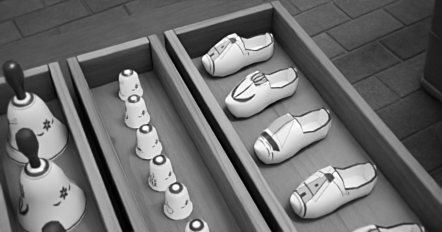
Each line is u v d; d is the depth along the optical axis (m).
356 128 0.479
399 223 0.431
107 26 0.605
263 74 0.496
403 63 1.579
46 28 1.708
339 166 0.468
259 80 0.492
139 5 1.777
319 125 0.489
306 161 0.472
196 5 0.627
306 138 0.463
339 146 0.482
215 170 0.443
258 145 0.456
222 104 0.517
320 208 0.420
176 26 0.603
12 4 1.791
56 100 0.524
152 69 0.548
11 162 0.476
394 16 1.721
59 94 0.481
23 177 0.408
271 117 0.505
